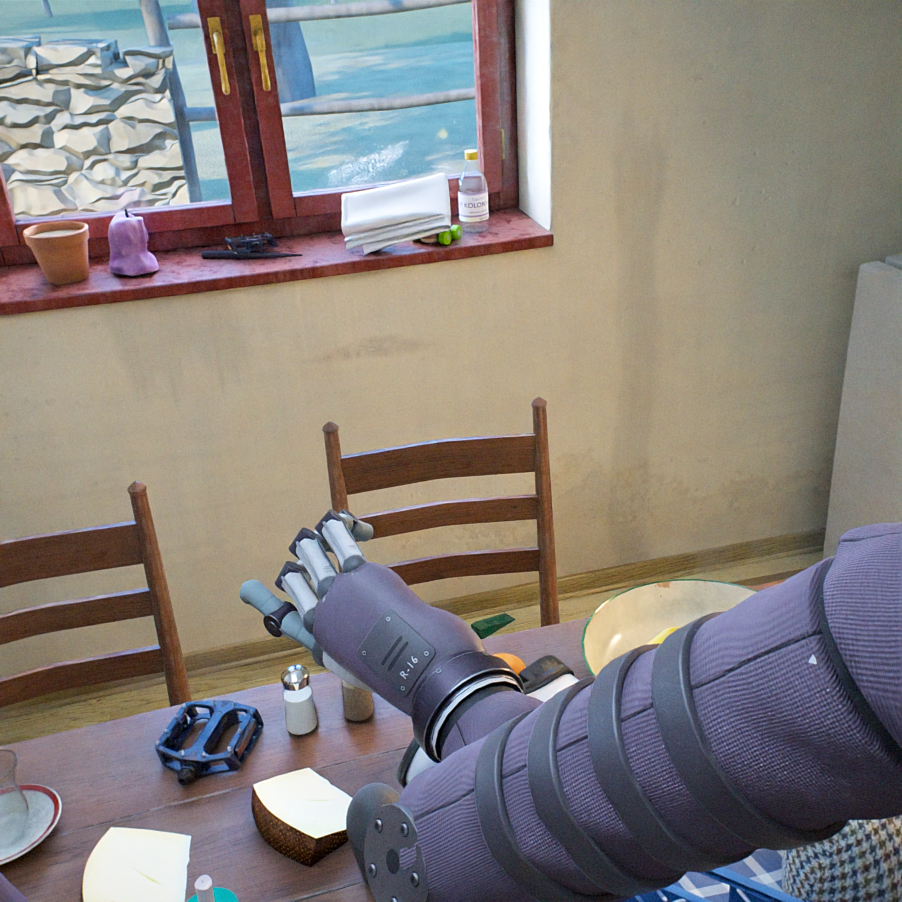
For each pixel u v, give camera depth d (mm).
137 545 1621
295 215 2407
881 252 2601
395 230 2263
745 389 2675
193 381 2313
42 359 2216
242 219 2382
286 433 2419
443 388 2467
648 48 2248
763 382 2679
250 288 2256
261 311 2283
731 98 2338
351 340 2360
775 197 2466
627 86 2270
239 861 1136
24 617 1619
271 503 2487
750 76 2328
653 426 2656
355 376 2400
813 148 2438
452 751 553
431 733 571
